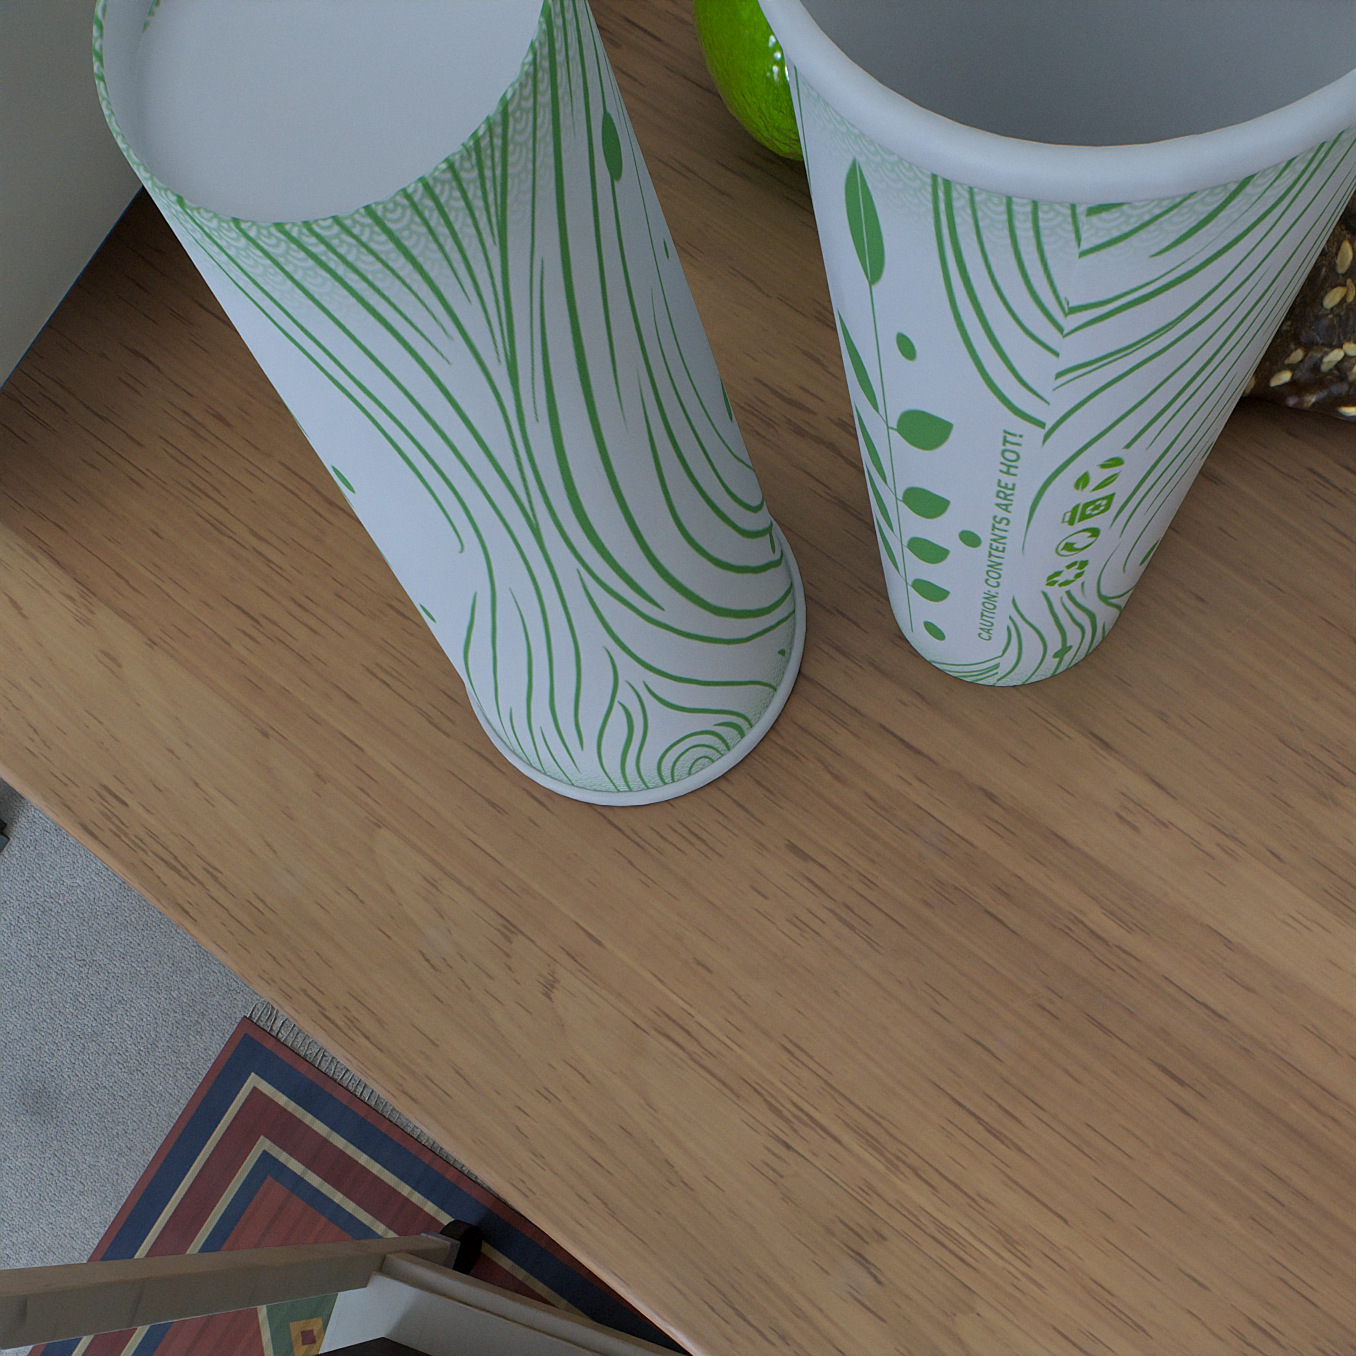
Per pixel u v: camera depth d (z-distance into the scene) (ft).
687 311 0.415
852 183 0.321
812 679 0.644
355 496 0.426
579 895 0.657
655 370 0.399
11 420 0.714
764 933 0.643
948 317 0.345
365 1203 3.430
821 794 0.641
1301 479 0.613
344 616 0.681
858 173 0.314
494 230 0.313
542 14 0.290
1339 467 0.611
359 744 0.677
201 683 0.691
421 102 0.312
